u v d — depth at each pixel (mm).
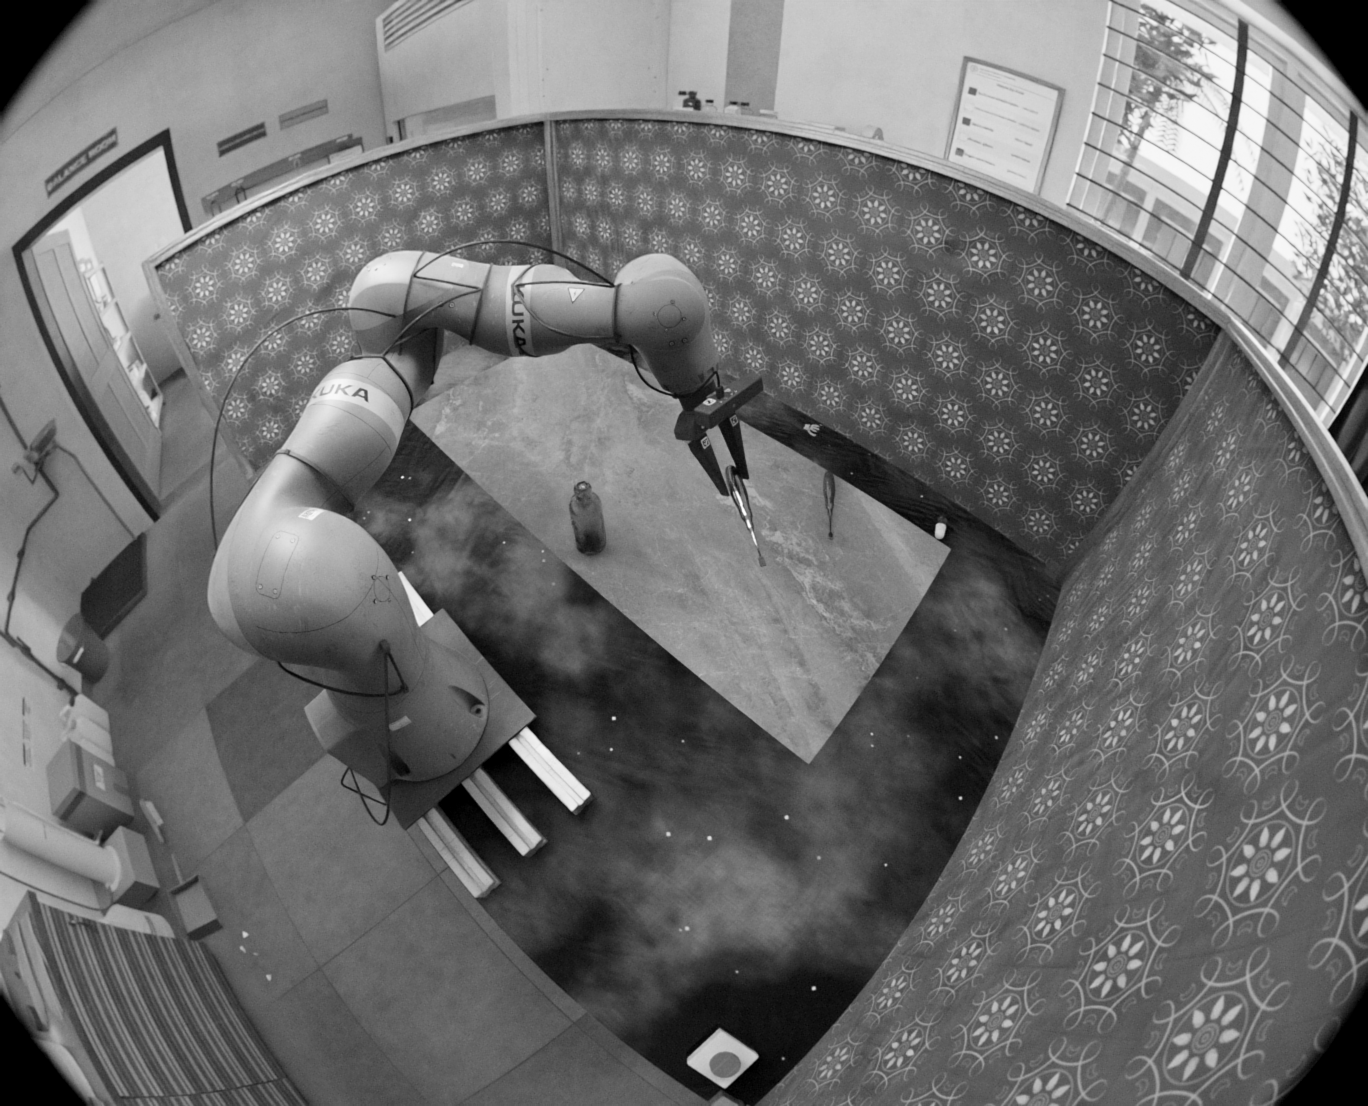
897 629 909
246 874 1023
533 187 1322
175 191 1099
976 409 959
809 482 1151
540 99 1275
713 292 1271
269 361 1006
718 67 1375
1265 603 242
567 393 1342
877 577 985
